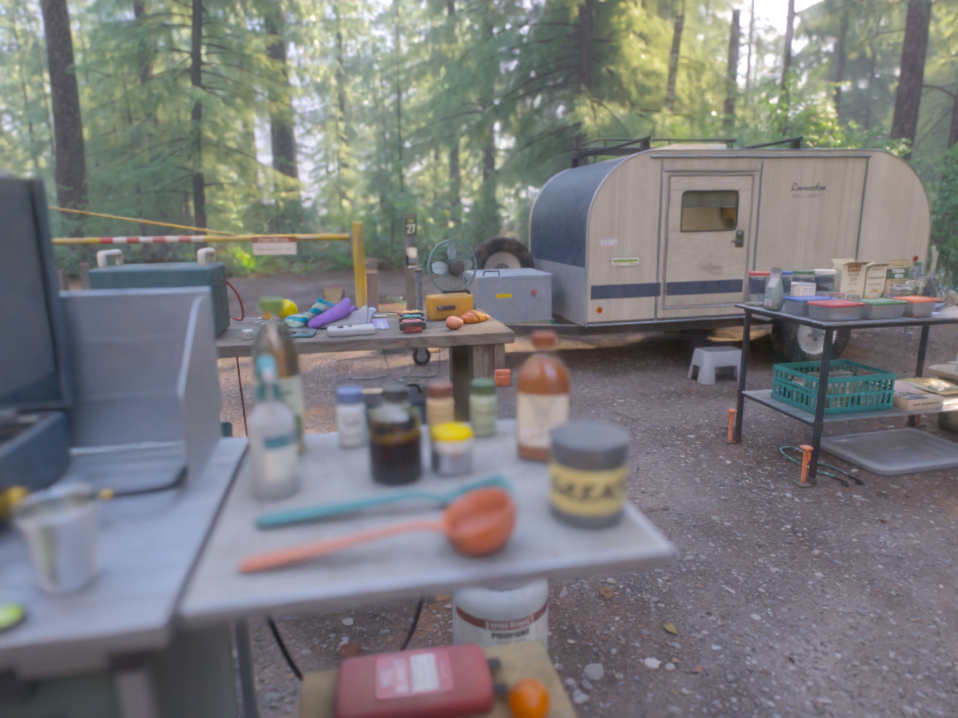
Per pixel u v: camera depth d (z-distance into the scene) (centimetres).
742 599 189.4
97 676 58.6
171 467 89.7
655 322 450.6
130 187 1887.8
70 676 58.1
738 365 433.5
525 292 470.4
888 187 466.0
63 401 90.0
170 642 73.6
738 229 448.2
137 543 68.6
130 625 54.7
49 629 54.2
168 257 2035.2
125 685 57.0
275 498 79.7
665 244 438.7
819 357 460.8
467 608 139.1
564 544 67.9
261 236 632.1
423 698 93.9
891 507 247.3
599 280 435.3
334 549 63.8
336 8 2908.7
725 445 315.9
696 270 448.4
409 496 75.1
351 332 189.4
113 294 92.4
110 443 97.2
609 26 1374.1
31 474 77.8
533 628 139.9
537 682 94.6
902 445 305.9
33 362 81.1
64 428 87.3
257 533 70.8
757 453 305.3
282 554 63.5
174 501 78.8
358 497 79.8
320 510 72.8
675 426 345.0
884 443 308.8
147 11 2004.2
